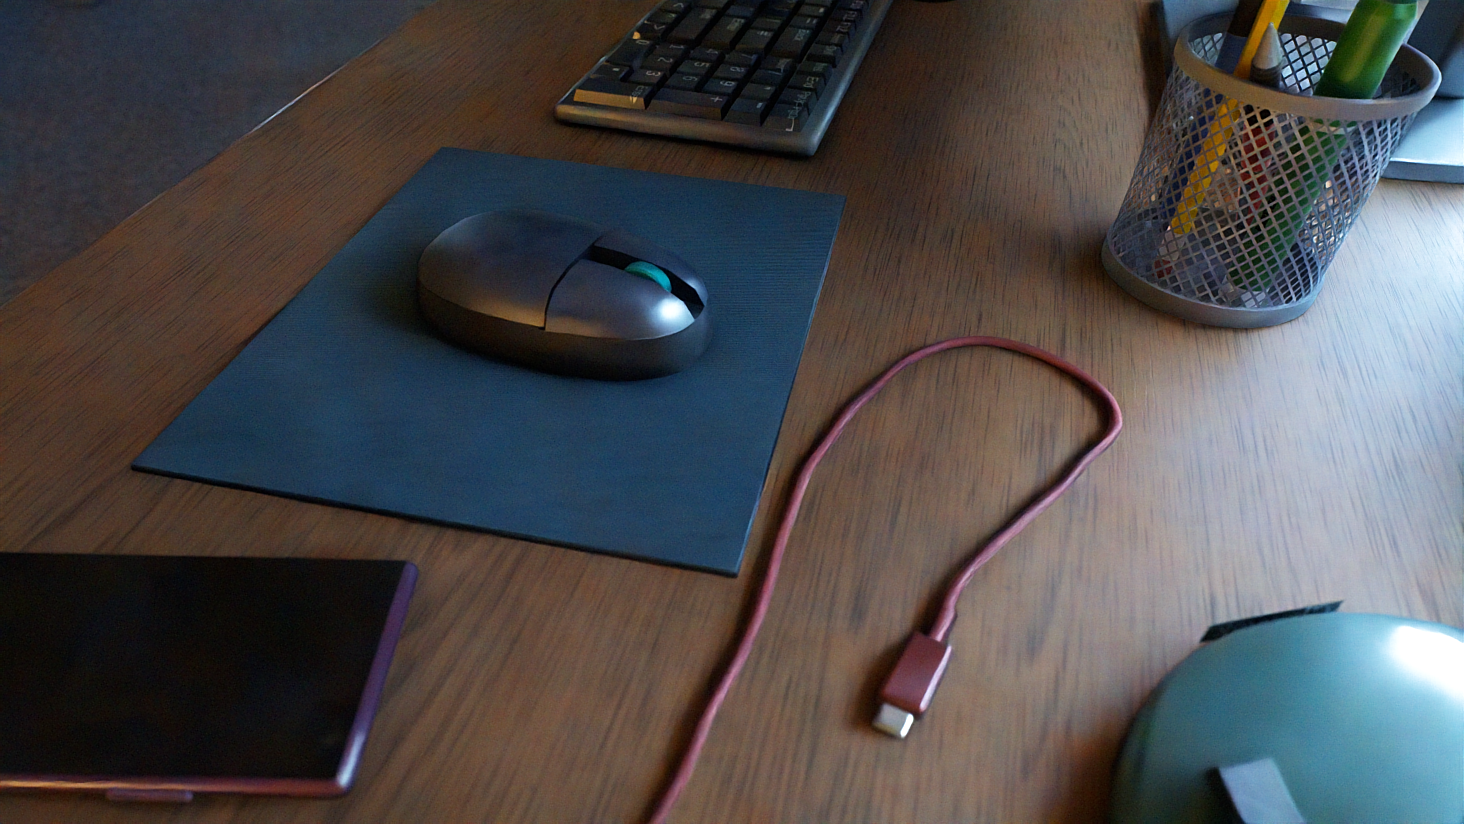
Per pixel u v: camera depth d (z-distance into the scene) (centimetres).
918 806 23.4
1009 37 59.5
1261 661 24.4
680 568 28.5
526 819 22.9
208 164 45.8
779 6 57.7
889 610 27.6
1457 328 38.2
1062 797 23.6
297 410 32.9
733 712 25.1
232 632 25.6
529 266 33.2
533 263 33.3
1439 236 43.3
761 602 27.3
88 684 24.4
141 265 39.5
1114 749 24.6
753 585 28.2
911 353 35.7
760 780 23.8
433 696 25.3
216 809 23.0
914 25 60.6
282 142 47.6
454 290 33.7
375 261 39.6
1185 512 30.6
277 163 46.0
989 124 50.6
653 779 23.7
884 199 44.7
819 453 31.8
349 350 35.3
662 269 33.5
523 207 43.0
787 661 26.3
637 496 30.3
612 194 43.9
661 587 28.1
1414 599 28.3
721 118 47.5
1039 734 24.8
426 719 24.8
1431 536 30.1
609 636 26.8
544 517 29.6
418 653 26.3
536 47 56.9
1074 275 40.4
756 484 30.8
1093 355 36.4
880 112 51.4
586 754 24.2
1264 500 31.1
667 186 44.6
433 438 32.0
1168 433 33.3
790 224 42.4
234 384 33.8
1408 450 32.9
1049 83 54.6
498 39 57.6
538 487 30.5
